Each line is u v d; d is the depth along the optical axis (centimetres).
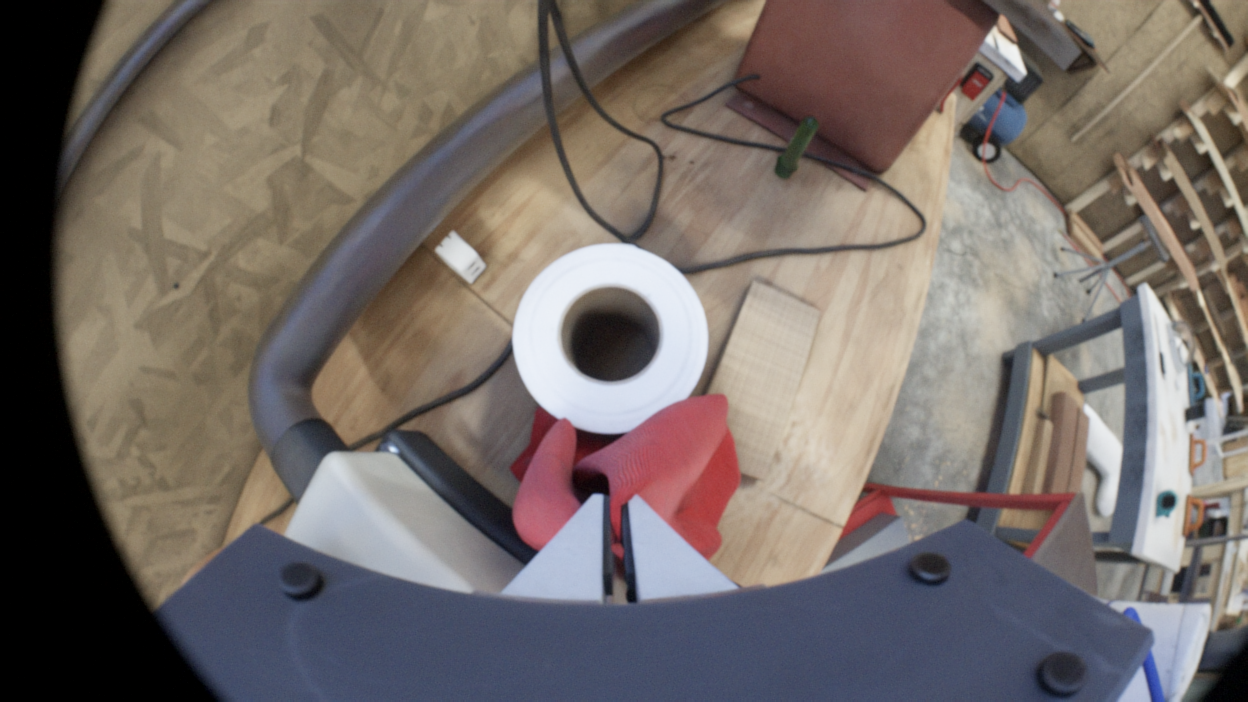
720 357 38.9
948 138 68.8
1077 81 151.9
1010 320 151.0
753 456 34.1
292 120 17.0
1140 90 121.8
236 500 16.0
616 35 37.8
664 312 29.6
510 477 29.9
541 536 13.6
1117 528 45.5
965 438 120.1
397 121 28.0
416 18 23.1
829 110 52.0
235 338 16.9
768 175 52.0
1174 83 99.6
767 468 33.8
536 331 26.8
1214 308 135.1
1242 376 127.4
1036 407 110.1
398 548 13.4
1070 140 181.2
